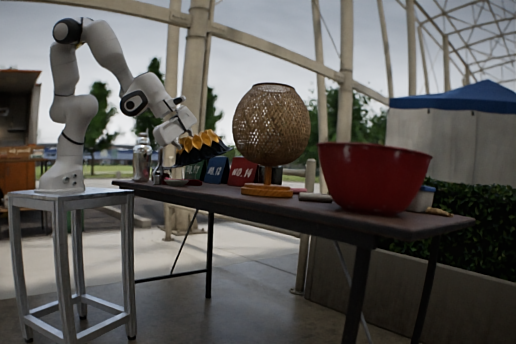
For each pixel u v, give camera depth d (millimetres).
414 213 891
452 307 1443
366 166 672
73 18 944
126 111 1134
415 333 1106
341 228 703
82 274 1579
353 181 704
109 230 3946
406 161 652
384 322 1739
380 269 1740
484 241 1389
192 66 3591
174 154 4119
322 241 2016
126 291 1436
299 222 788
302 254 2212
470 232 1429
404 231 584
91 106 1142
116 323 1367
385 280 1721
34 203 1086
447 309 1464
